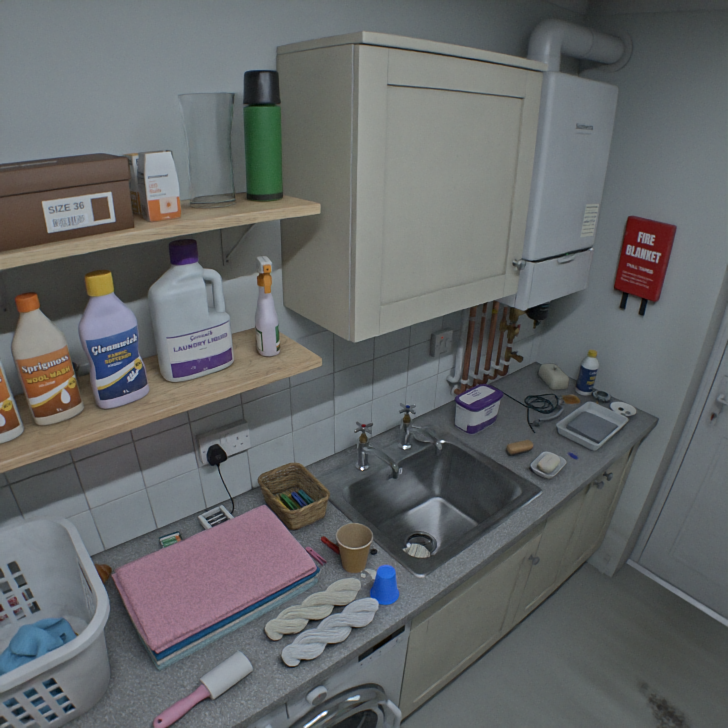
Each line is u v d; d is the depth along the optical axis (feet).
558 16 5.194
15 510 3.559
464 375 6.307
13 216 2.325
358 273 3.566
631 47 5.165
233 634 3.575
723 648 6.292
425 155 3.554
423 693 5.281
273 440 4.983
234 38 3.291
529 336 7.284
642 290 5.911
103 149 3.076
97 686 2.930
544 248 4.927
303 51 3.268
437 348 5.889
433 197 3.762
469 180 3.931
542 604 7.162
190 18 3.059
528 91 3.923
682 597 7.119
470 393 6.070
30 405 2.887
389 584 3.806
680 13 4.689
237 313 4.224
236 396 4.513
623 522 7.142
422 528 5.734
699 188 5.139
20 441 2.820
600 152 4.958
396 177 3.473
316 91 3.291
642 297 5.940
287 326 4.597
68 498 3.817
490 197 4.164
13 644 3.024
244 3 3.225
